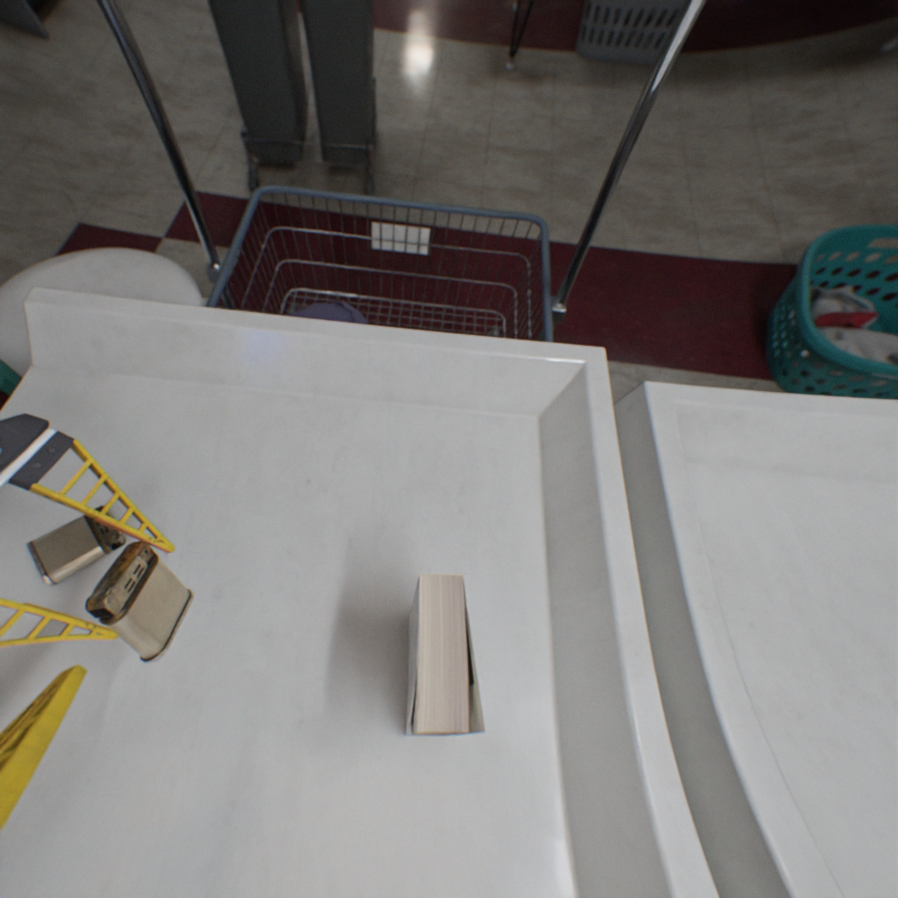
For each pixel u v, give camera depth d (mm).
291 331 683
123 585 373
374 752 515
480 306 1989
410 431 706
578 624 551
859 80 2778
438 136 2557
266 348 695
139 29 2788
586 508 594
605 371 676
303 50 2870
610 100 2781
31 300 683
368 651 560
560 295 1044
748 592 618
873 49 2879
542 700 546
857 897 511
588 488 602
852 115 2658
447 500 655
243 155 2388
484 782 509
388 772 508
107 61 2631
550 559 616
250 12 1788
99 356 714
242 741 515
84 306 684
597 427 630
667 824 442
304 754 511
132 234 2079
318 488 654
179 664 546
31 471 370
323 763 509
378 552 616
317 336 683
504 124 2638
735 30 3064
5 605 349
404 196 2308
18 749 295
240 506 637
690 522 572
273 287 1980
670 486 594
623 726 476
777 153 2554
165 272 1220
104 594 362
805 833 453
